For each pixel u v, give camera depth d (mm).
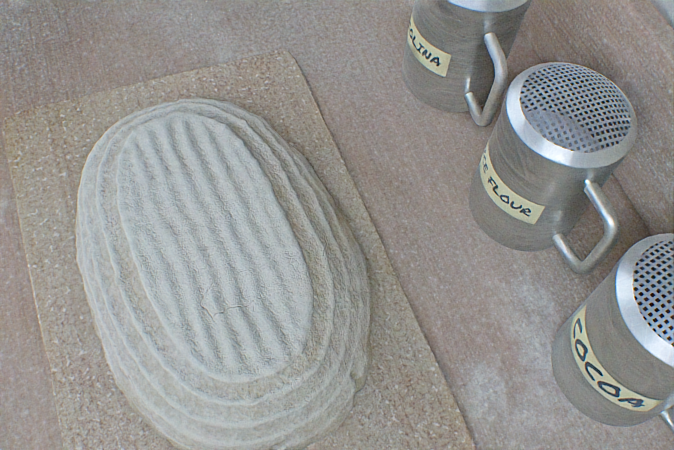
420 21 441
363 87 493
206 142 370
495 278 426
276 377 314
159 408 327
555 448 378
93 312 365
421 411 376
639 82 419
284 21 519
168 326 318
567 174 360
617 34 426
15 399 368
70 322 385
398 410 375
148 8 515
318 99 484
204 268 332
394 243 433
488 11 405
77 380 370
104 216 353
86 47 492
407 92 494
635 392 339
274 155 380
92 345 380
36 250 405
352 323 351
